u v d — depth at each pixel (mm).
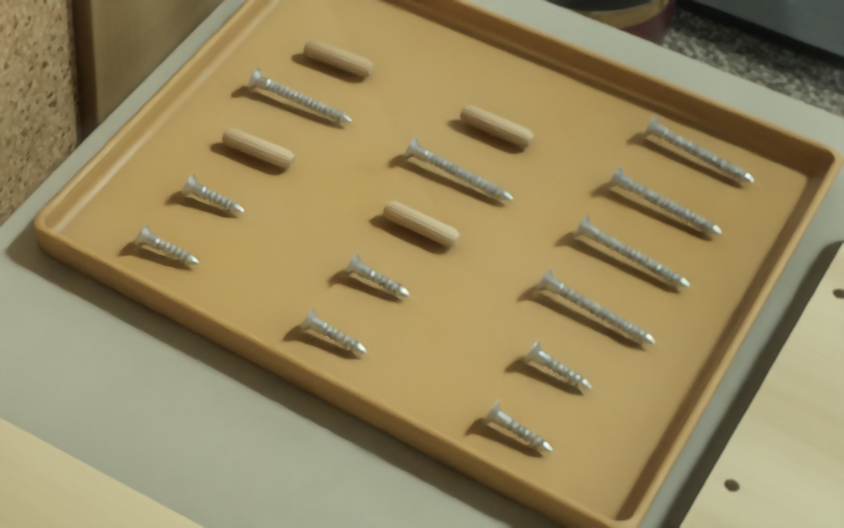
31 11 476
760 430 390
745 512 375
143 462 402
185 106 481
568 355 418
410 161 464
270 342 422
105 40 513
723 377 411
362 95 483
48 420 411
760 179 457
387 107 479
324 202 454
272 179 461
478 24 498
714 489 380
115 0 506
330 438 406
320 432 407
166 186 460
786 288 435
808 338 408
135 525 349
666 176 458
